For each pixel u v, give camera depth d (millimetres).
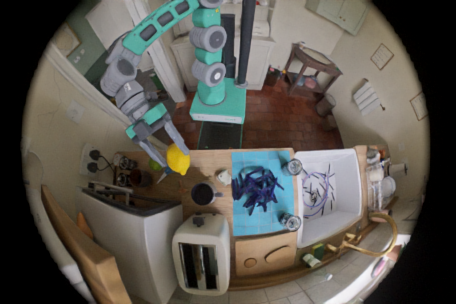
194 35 273
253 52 1104
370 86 574
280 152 494
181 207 402
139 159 495
